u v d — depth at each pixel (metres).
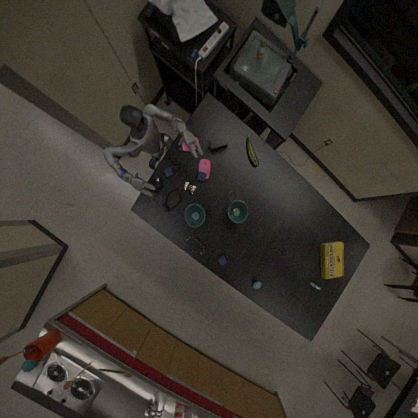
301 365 2.778
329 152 2.170
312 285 1.632
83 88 1.250
